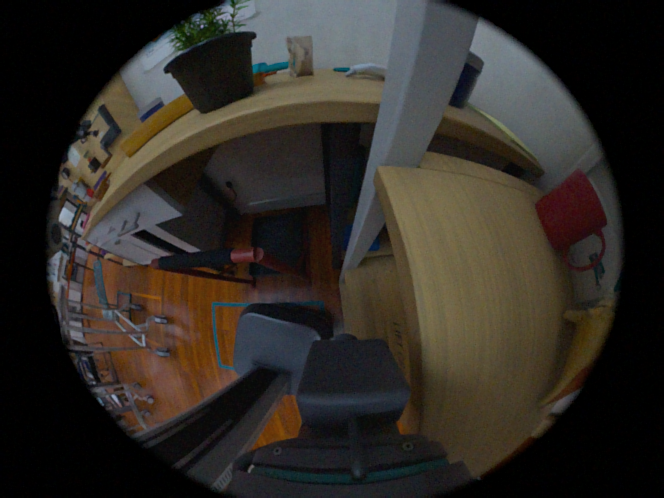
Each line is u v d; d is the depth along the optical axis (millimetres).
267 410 237
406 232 78
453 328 59
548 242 80
